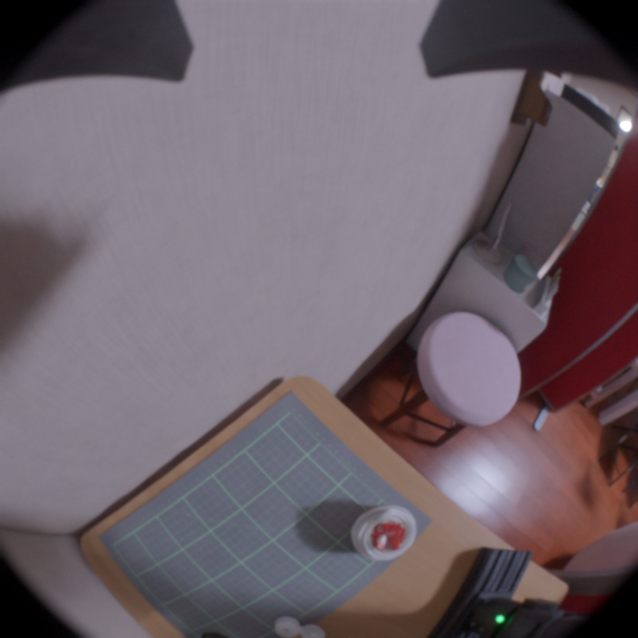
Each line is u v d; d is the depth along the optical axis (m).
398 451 0.938
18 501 0.071
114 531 0.188
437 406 0.628
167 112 0.072
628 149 0.256
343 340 0.474
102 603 0.092
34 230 0.055
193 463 0.267
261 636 0.140
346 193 0.200
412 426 0.995
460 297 0.816
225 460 0.273
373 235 0.286
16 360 0.067
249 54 0.072
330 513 0.251
